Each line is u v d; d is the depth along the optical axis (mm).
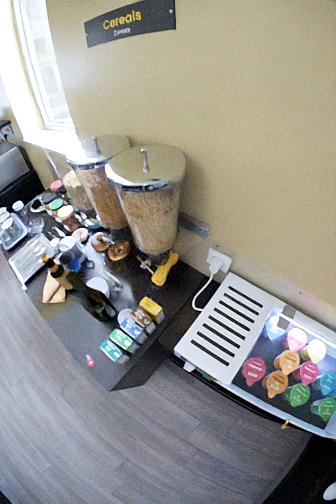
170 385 1244
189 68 299
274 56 200
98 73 421
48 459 789
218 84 295
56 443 899
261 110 285
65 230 1004
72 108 600
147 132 490
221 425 1027
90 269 849
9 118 1122
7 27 513
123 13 246
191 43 255
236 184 436
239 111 312
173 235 583
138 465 846
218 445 928
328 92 188
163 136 469
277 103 258
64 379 1251
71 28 324
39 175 1506
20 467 664
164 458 886
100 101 500
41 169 1350
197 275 811
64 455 841
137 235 549
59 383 1227
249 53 219
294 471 577
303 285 491
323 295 457
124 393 1209
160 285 783
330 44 130
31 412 1036
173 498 649
